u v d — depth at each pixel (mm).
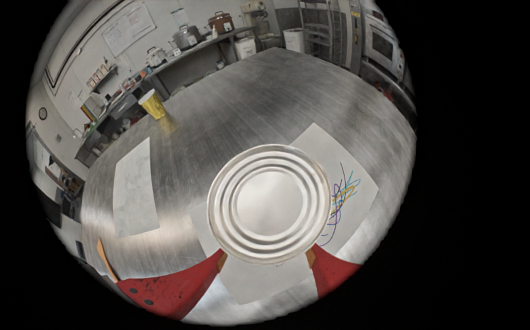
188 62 2037
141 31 1312
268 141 217
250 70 433
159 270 90
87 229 142
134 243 135
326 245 62
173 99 494
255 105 293
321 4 810
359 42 459
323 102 221
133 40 1337
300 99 254
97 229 153
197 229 149
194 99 421
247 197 73
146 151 325
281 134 216
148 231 157
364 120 139
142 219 178
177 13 1385
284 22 1913
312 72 307
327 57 1545
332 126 177
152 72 1281
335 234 66
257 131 241
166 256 116
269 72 380
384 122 95
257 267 82
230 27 1456
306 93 259
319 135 180
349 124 158
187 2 1307
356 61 660
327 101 217
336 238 60
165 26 1457
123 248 120
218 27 1459
